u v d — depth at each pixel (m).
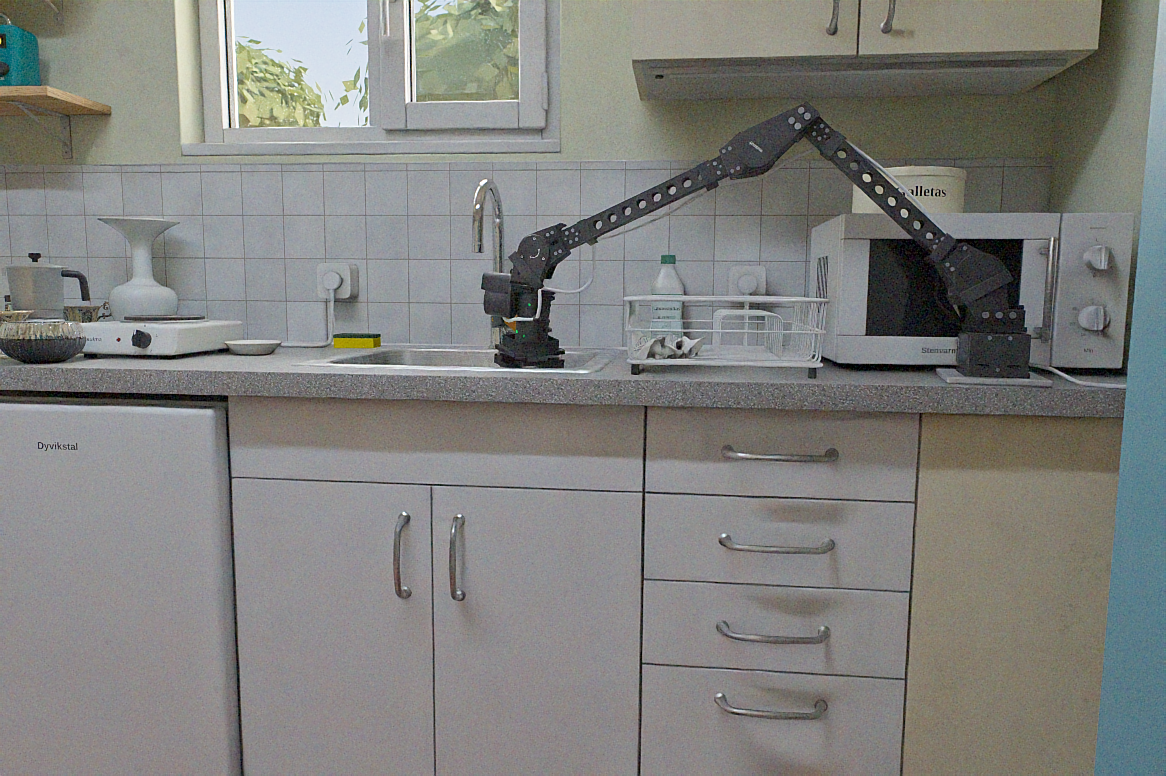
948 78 1.592
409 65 1.945
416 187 1.871
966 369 1.250
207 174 1.923
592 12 1.794
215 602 1.370
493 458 1.329
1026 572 1.255
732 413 1.278
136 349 1.505
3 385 1.367
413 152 1.875
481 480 1.336
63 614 1.404
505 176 1.846
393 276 1.901
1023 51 1.414
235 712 1.424
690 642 1.327
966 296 1.242
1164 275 0.454
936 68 1.477
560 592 1.342
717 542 1.304
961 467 1.249
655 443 1.297
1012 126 1.725
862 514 1.273
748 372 1.375
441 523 1.352
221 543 1.369
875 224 1.371
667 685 1.340
